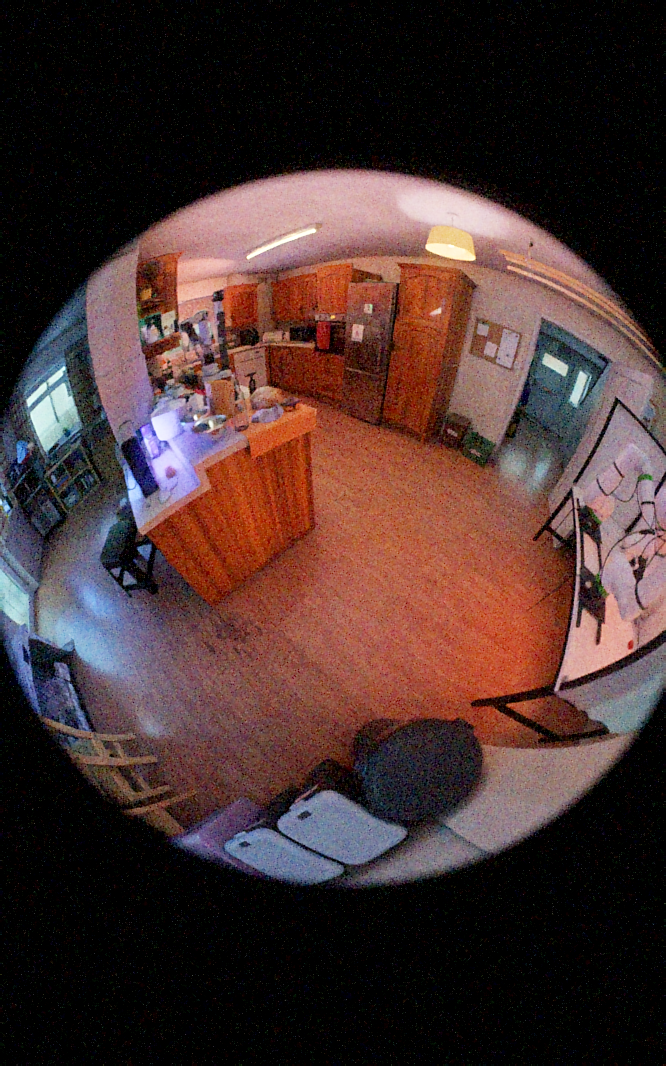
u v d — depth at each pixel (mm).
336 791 392
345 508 1935
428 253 1206
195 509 909
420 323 1706
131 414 950
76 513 1732
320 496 2009
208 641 1190
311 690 1084
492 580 1558
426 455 2540
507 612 1388
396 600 1455
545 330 2528
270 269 2186
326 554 1649
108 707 683
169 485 836
